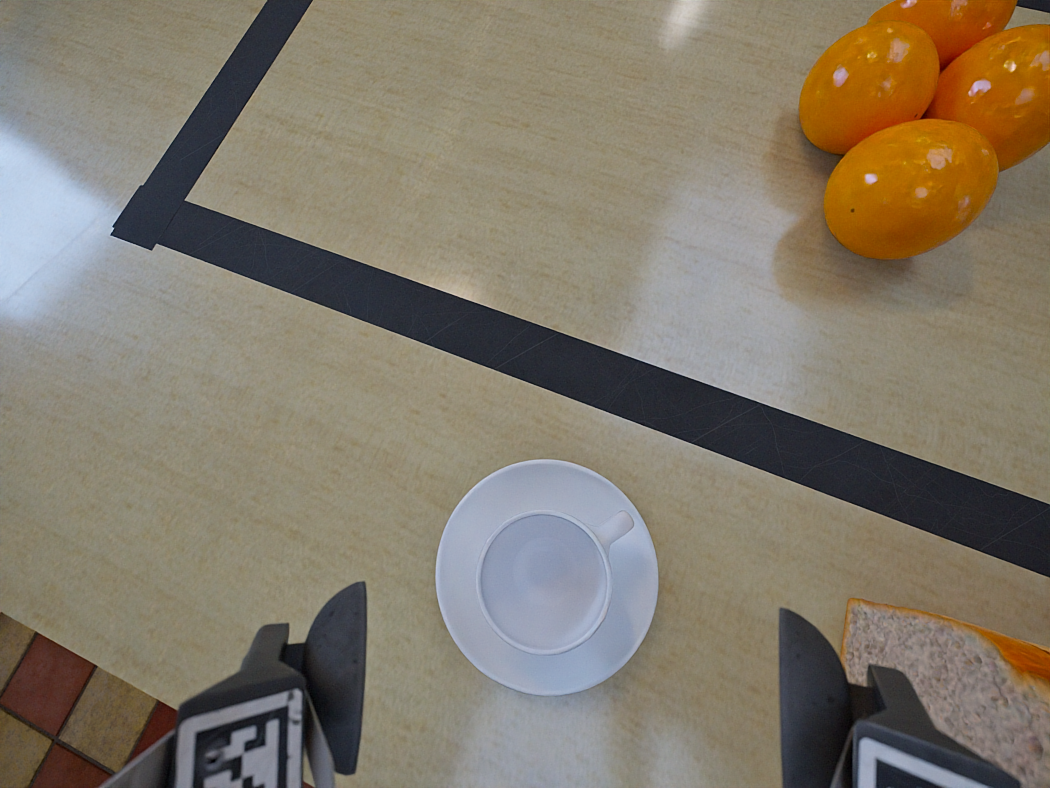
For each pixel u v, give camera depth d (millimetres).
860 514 277
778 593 269
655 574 258
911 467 281
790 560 273
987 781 68
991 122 274
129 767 68
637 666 265
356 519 297
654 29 380
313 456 309
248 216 361
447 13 400
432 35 395
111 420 326
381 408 314
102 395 331
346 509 299
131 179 379
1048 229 314
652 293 322
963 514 273
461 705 266
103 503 311
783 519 279
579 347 315
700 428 296
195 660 282
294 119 383
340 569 289
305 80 392
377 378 320
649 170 347
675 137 353
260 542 297
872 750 78
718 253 326
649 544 262
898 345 301
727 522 281
